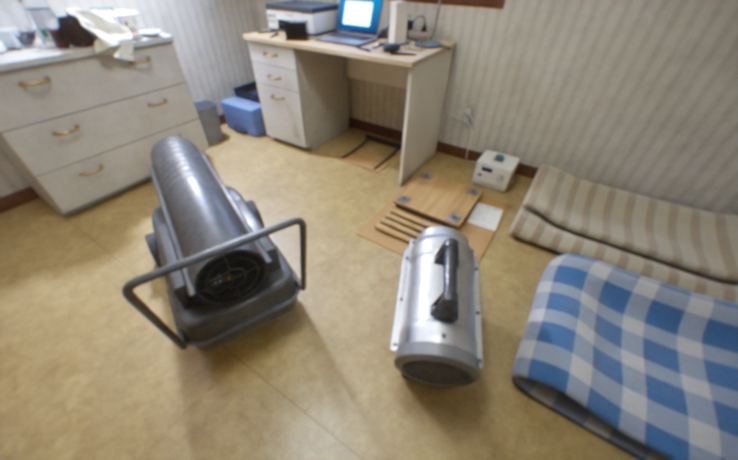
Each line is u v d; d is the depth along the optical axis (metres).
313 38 1.906
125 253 1.529
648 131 1.610
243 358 1.133
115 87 1.648
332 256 1.519
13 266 1.463
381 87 2.317
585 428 0.968
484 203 1.841
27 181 1.803
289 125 2.233
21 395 1.035
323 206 1.823
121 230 1.657
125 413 0.995
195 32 2.255
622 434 0.939
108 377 1.080
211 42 2.372
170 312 1.277
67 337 1.192
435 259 0.995
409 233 1.604
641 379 0.991
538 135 1.905
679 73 1.438
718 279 1.327
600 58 1.560
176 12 2.112
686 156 1.580
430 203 1.758
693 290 1.282
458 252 0.946
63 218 1.731
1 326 1.226
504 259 1.509
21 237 1.613
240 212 1.150
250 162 2.208
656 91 1.512
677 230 1.518
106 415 0.991
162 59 1.779
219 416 0.990
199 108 2.420
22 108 1.398
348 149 2.363
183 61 2.260
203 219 0.959
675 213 1.575
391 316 1.267
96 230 1.656
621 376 0.995
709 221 1.519
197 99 2.443
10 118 1.379
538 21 1.615
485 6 1.700
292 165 2.179
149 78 1.761
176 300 1.003
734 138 1.453
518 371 1.015
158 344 1.172
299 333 1.209
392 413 0.998
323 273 1.438
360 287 1.378
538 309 1.184
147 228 1.670
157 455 0.912
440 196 1.810
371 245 1.578
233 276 0.923
